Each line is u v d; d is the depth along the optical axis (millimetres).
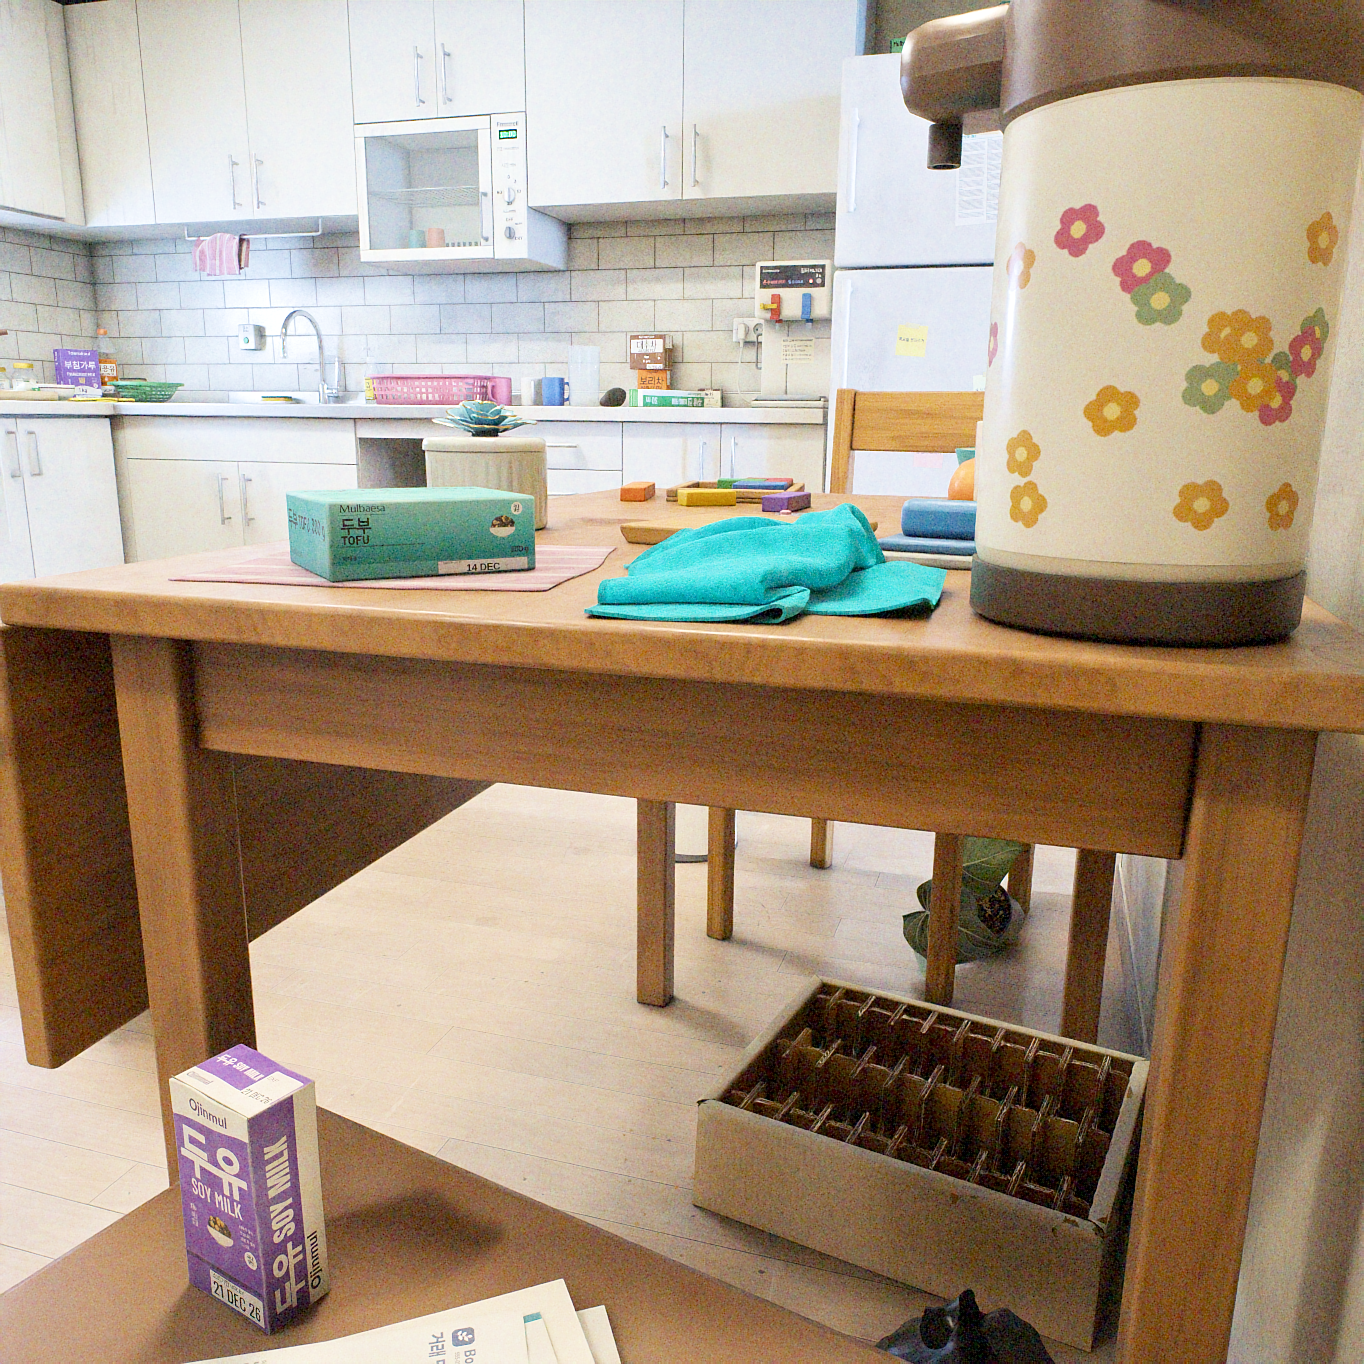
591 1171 1281
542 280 3890
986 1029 1368
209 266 3941
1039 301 490
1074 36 457
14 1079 1445
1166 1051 525
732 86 3272
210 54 3733
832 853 2161
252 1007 738
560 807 2470
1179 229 450
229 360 4324
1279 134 440
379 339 4119
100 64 3861
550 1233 551
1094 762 517
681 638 518
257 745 656
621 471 3375
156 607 603
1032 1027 1596
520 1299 497
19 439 3506
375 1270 526
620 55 3346
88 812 713
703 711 569
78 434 3716
